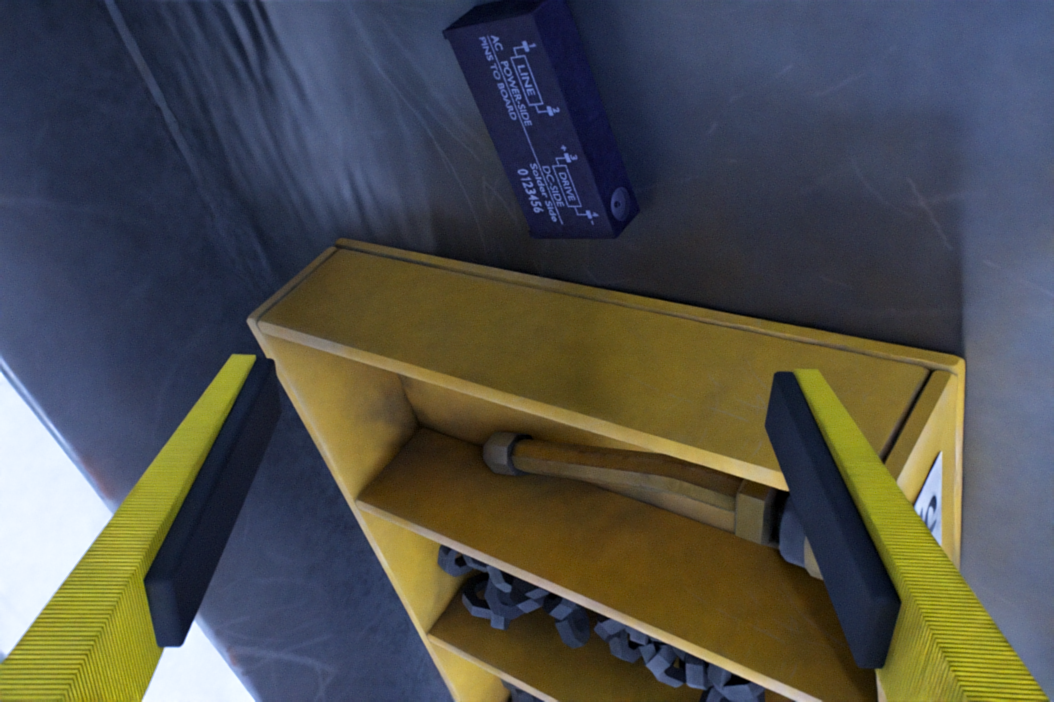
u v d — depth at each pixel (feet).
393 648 1.319
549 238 0.605
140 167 0.837
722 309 0.603
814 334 0.564
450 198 0.688
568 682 0.912
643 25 0.502
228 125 0.796
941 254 0.490
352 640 1.241
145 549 0.232
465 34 0.535
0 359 0.784
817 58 0.460
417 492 0.853
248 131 0.785
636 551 0.741
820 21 0.447
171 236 0.877
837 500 0.260
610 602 0.713
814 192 0.508
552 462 0.753
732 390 0.546
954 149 0.451
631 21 0.505
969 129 0.441
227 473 0.271
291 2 0.651
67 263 0.806
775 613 0.672
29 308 0.790
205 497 0.256
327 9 0.635
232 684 1.255
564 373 0.595
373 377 0.855
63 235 0.798
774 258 0.552
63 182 0.787
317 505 1.122
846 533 0.249
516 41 0.516
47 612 0.214
